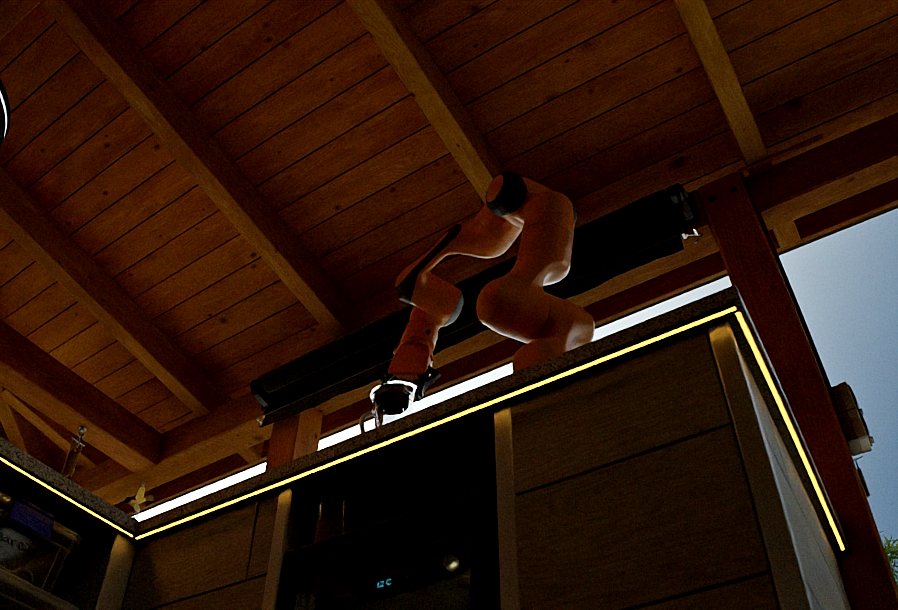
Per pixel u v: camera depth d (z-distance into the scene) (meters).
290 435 2.976
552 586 1.001
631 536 0.978
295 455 2.917
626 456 1.050
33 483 1.430
